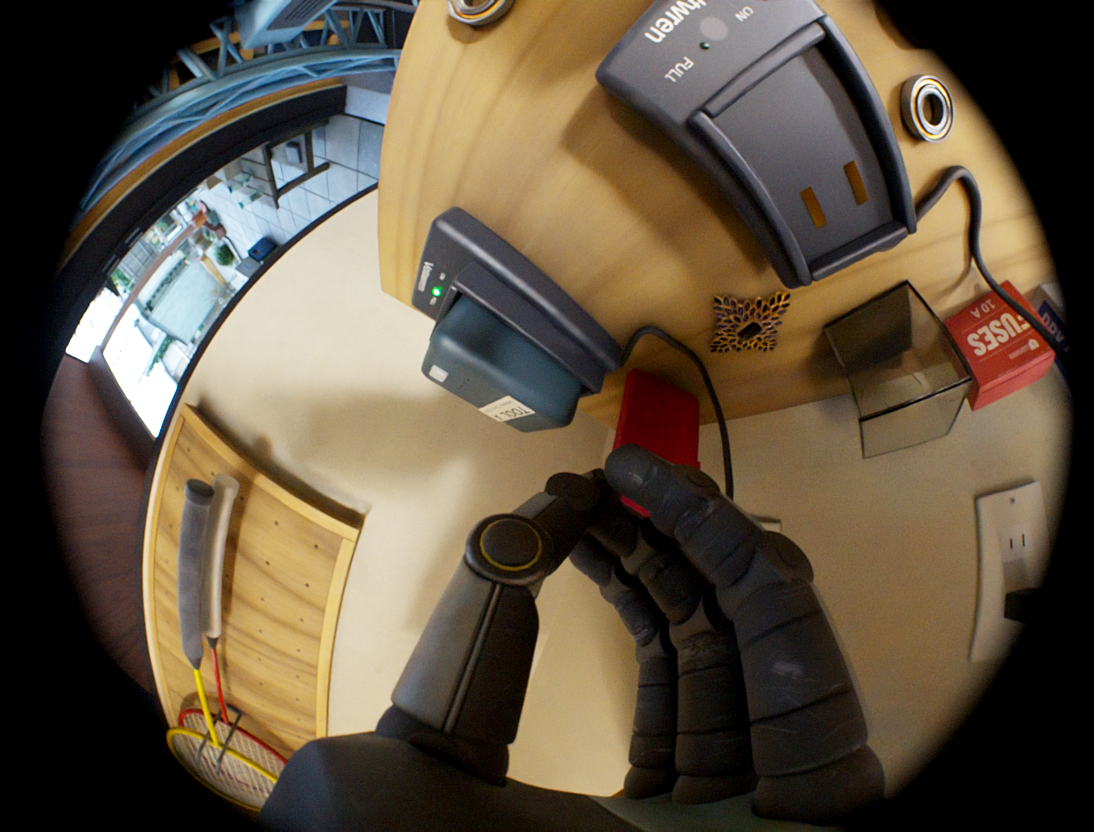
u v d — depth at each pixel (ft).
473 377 0.434
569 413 0.524
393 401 0.805
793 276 0.211
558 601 0.979
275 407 0.510
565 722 0.466
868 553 0.188
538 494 0.305
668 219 0.305
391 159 0.260
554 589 0.987
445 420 0.910
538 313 0.478
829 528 0.321
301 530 0.447
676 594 0.200
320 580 0.430
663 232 0.330
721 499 0.203
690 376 0.649
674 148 0.193
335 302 0.701
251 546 0.297
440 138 0.231
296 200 2.045
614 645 0.634
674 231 0.320
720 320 0.444
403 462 0.782
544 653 0.829
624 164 0.244
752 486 0.595
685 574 0.213
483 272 0.406
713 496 0.209
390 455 0.759
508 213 0.378
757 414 0.672
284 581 0.339
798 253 0.166
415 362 0.882
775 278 0.297
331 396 0.662
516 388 0.453
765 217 0.170
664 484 0.243
